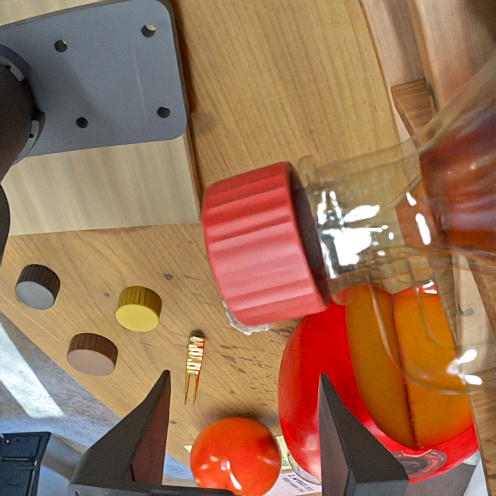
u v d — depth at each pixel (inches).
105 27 7.13
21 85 7.58
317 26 8.02
